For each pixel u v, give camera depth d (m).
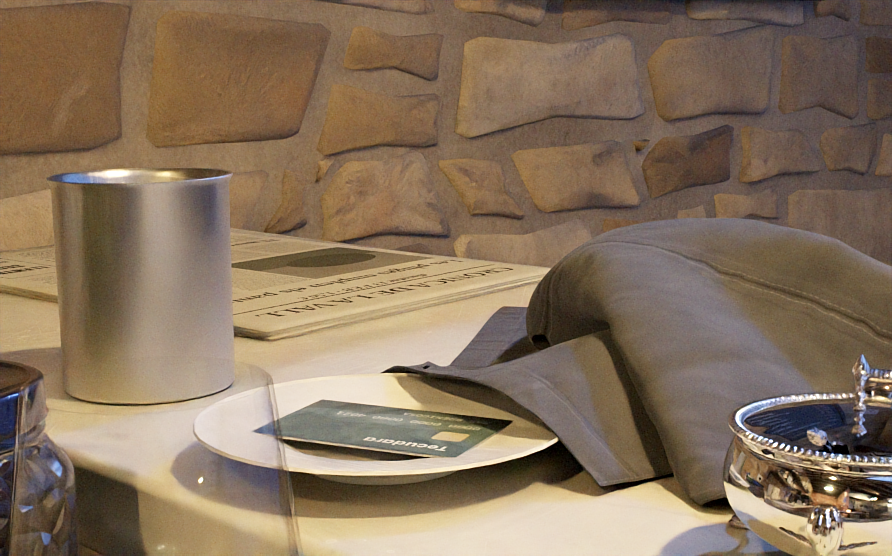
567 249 1.651
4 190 1.151
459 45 1.498
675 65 1.749
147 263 0.606
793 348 0.579
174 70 1.241
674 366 0.523
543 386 0.524
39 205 1.167
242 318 0.788
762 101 1.894
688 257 0.613
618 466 0.494
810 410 0.406
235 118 1.293
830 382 0.571
